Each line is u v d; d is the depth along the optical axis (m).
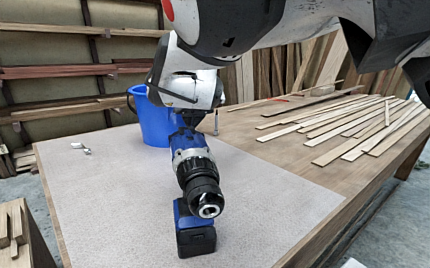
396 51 0.101
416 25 0.081
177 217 0.437
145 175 0.704
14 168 1.921
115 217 0.530
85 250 0.443
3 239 0.662
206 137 1.011
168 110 0.810
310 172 0.741
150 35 2.263
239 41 0.157
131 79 2.773
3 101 2.098
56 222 0.512
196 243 0.414
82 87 2.467
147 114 0.832
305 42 4.013
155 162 0.784
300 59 4.117
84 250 0.443
